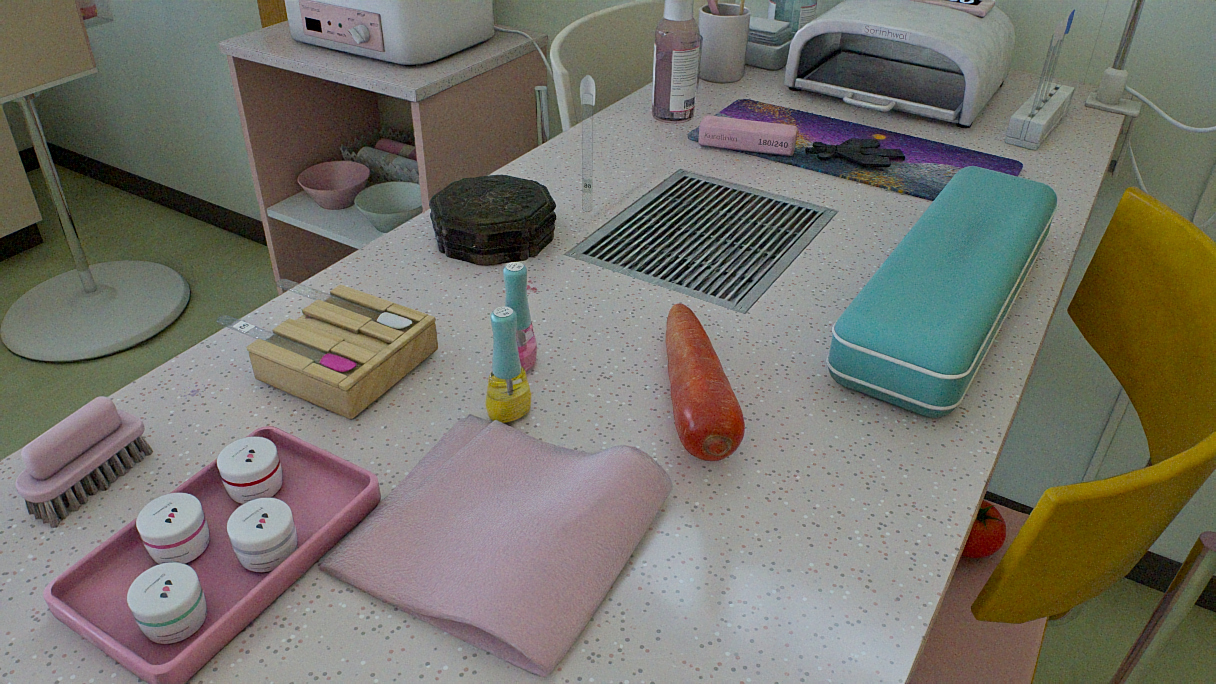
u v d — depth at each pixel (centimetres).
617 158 88.7
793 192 83.1
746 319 65.8
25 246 221.0
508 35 148.3
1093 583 51.4
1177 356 65.1
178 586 41.5
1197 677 125.9
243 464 48.3
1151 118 108.6
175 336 191.9
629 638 43.2
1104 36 107.0
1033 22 110.5
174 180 233.7
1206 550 48.2
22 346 183.6
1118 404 127.7
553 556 44.3
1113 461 133.4
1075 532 45.1
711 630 43.6
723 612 44.5
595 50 115.4
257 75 151.4
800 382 59.8
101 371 181.4
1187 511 130.7
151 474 51.7
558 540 45.0
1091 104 102.9
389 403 57.4
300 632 43.1
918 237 64.7
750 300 68.0
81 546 47.2
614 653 42.5
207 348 62.0
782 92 104.8
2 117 202.6
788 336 64.1
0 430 166.0
